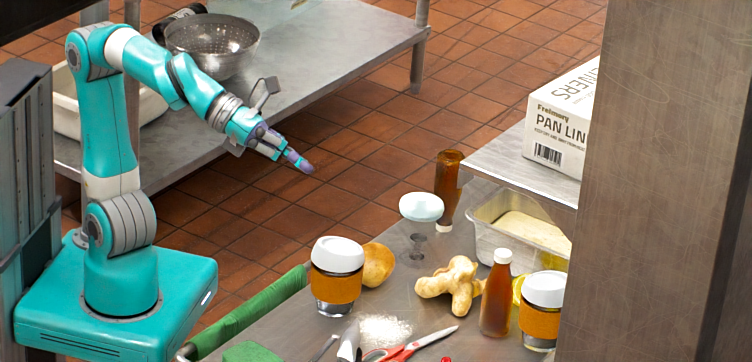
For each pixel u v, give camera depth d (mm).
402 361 2753
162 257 3089
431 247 3072
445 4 6211
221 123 2557
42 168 2927
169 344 2908
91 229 2852
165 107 4764
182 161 4583
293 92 4982
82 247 3083
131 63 2629
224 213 4839
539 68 5828
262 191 4961
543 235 3046
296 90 4994
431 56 5828
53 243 3048
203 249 4670
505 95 5629
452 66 5776
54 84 4660
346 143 5251
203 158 4631
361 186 5038
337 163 5140
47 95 2891
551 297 2756
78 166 4511
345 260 2786
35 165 2904
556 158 2179
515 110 5544
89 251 2890
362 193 5004
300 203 4923
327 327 2831
